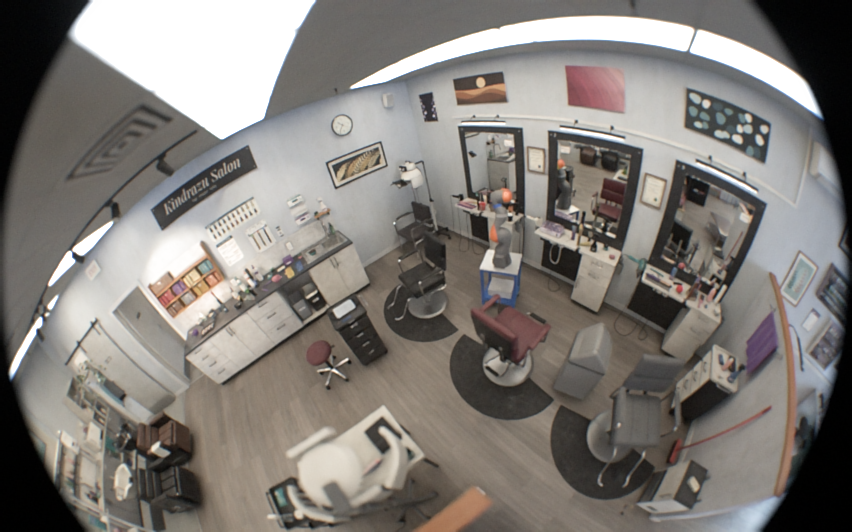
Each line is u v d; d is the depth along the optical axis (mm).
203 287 2629
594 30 736
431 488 1628
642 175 1631
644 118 1306
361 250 4337
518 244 3430
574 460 1485
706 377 957
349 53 1103
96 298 1265
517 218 3163
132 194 1144
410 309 3441
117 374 1575
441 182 4314
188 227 2275
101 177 395
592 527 905
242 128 2134
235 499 1413
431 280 3048
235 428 2226
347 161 3479
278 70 886
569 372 1812
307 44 727
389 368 2772
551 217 2854
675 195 1394
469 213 3887
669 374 1088
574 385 1866
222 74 562
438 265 3060
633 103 1309
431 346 2910
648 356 1175
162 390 2332
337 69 1429
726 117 569
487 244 4254
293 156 2933
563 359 2342
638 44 725
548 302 3010
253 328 2903
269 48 577
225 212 2594
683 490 494
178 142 992
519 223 3140
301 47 734
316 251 3490
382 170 3941
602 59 1263
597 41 963
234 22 287
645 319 2260
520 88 2153
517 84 2145
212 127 1259
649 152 1448
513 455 1722
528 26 894
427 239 3087
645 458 1170
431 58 1839
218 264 2760
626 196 1877
